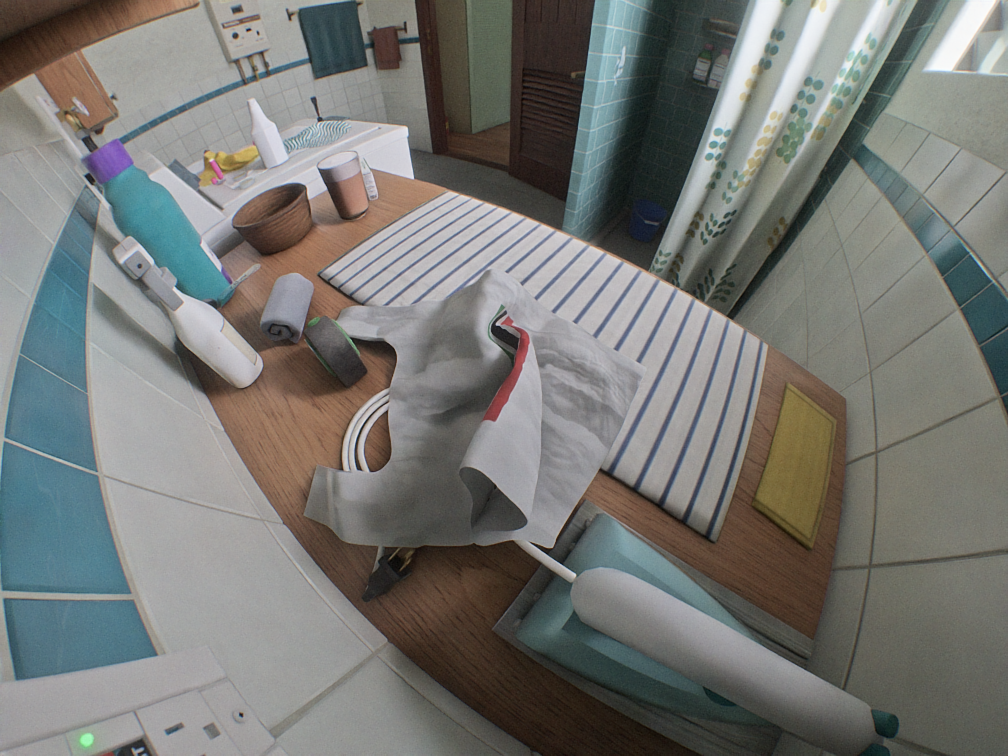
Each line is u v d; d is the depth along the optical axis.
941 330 0.189
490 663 0.197
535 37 1.377
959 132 0.171
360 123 0.799
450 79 2.607
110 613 0.055
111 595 0.061
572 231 1.472
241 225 0.413
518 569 0.240
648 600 0.111
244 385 0.328
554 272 0.425
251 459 0.287
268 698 0.080
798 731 0.062
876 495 0.210
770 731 0.127
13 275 0.088
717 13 0.845
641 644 0.100
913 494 0.164
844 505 0.248
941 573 0.105
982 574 0.074
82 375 0.120
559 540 0.245
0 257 0.079
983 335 0.133
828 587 0.206
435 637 0.208
